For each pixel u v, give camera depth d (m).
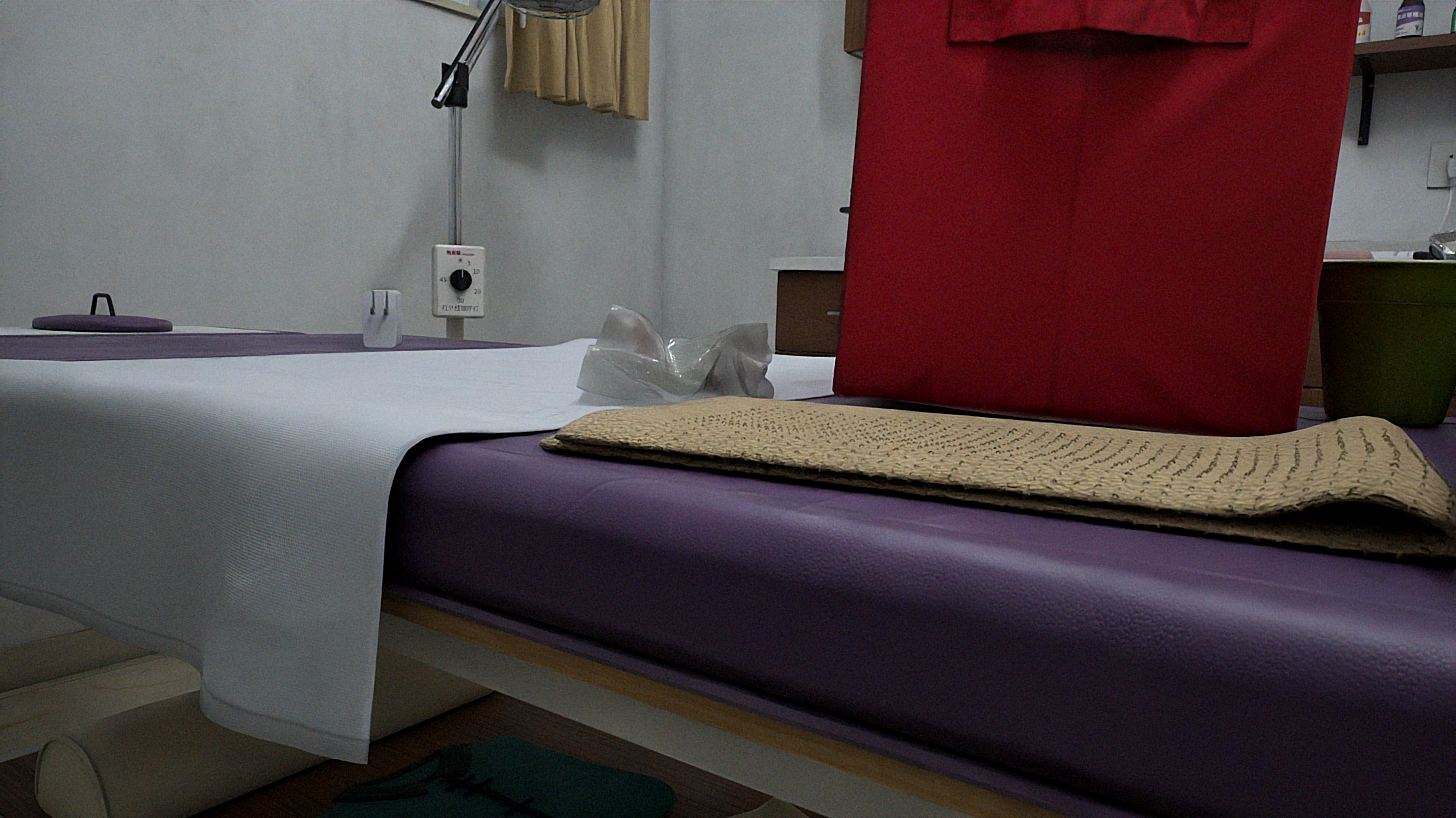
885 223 0.609
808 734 0.346
